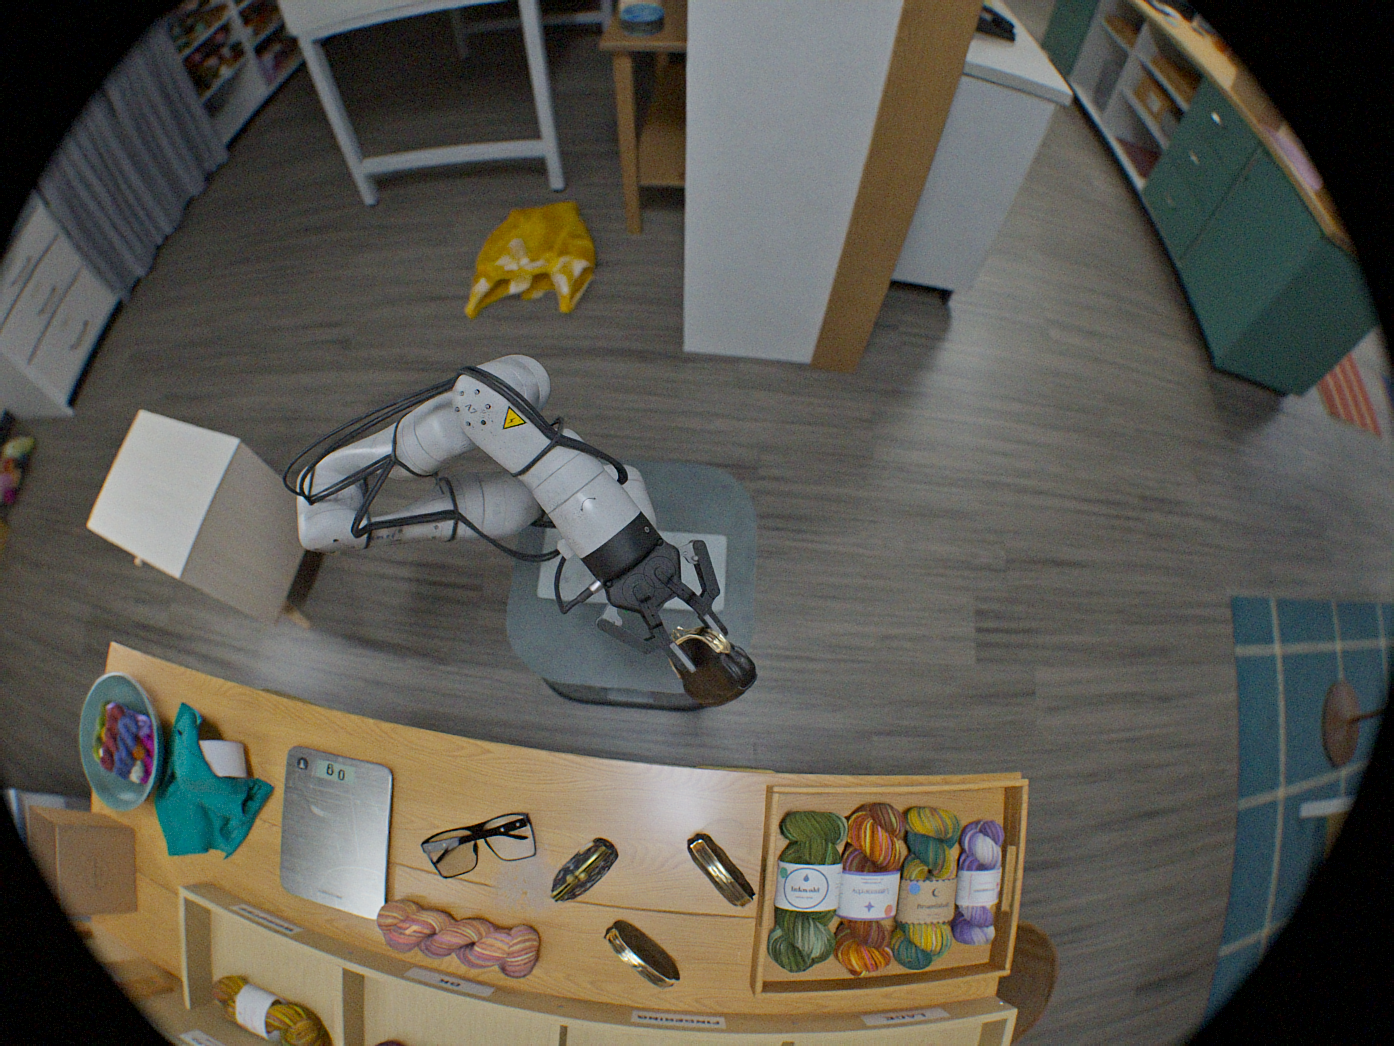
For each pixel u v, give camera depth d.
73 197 1.438
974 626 1.505
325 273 1.966
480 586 1.544
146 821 0.680
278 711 0.766
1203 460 1.700
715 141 1.119
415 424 0.613
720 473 1.326
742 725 1.424
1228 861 1.197
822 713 1.433
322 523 0.688
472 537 0.831
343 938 0.649
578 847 0.716
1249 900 1.126
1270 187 1.250
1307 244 1.138
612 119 2.267
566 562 1.244
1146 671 1.443
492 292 1.890
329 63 2.729
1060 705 1.421
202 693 0.768
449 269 1.942
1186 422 1.755
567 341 1.816
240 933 0.626
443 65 2.557
